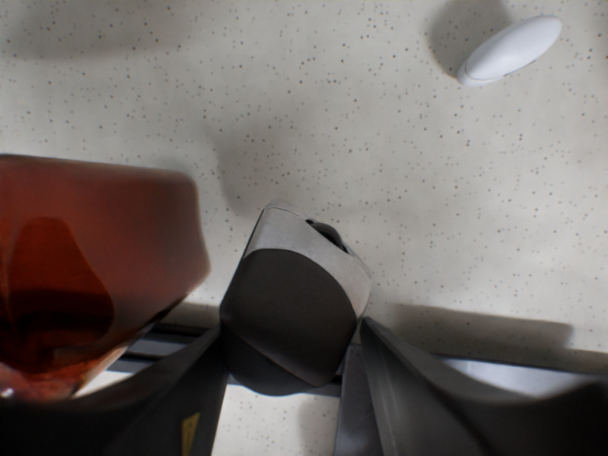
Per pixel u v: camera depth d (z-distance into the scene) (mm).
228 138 261
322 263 145
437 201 263
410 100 254
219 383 123
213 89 256
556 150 256
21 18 253
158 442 74
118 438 59
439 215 265
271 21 249
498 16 245
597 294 270
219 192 266
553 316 273
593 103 251
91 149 264
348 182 263
